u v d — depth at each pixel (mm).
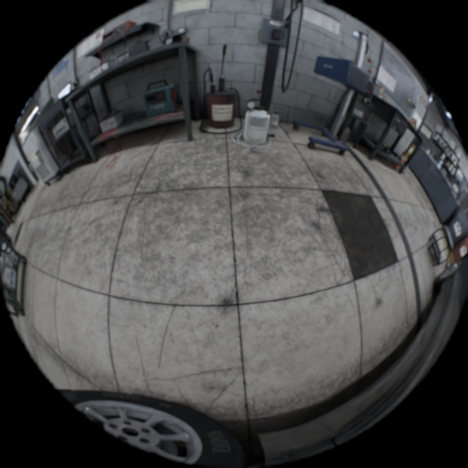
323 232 711
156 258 600
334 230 721
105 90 688
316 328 475
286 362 405
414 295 469
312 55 629
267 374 380
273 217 739
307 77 897
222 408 279
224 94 915
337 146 1079
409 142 1114
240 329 481
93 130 1053
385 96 682
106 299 470
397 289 524
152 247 624
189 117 897
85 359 253
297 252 650
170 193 787
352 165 1127
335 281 580
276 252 646
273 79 977
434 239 652
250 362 410
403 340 312
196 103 1159
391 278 567
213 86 870
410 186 1313
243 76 965
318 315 504
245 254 636
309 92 1061
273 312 517
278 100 1204
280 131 1283
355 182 980
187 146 1044
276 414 249
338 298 538
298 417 216
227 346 443
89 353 288
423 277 528
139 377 310
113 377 263
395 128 768
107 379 239
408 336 310
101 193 784
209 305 526
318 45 482
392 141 1292
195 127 1242
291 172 934
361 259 641
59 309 343
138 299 501
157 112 940
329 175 971
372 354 346
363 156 1327
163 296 522
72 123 580
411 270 579
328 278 588
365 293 539
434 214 1141
